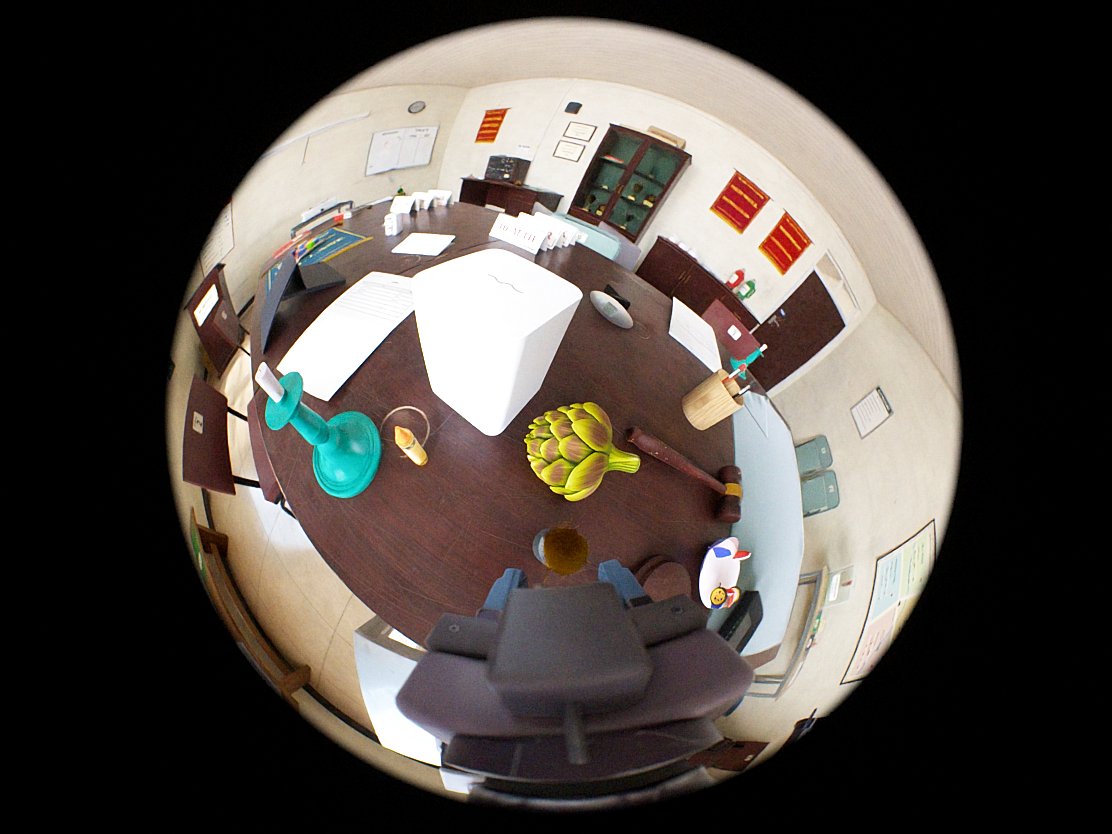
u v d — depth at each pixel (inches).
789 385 86.15
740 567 10.39
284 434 4.81
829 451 45.51
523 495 8.77
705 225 61.46
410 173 57.07
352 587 4.03
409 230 16.66
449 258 15.31
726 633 6.53
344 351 8.17
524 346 5.15
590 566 8.13
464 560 6.68
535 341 5.63
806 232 28.86
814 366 68.11
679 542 10.03
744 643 5.72
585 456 6.79
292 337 6.48
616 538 9.14
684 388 17.07
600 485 10.21
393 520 6.29
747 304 76.48
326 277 8.42
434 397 9.32
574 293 6.59
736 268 67.91
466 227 20.21
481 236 19.56
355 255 11.89
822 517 36.67
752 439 18.60
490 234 20.26
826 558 24.69
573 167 62.98
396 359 9.37
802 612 19.13
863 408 29.46
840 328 43.59
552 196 72.86
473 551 6.98
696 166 39.70
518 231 19.41
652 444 11.25
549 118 37.40
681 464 11.41
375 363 8.78
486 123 39.94
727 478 12.26
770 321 73.75
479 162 67.61
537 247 19.99
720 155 27.64
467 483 8.17
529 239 19.68
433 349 6.28
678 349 20.33
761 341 83.82
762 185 27.50
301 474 4.83
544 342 6.44
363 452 6.54
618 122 33.05
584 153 54.54
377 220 16.87
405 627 4.22
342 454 5.57
